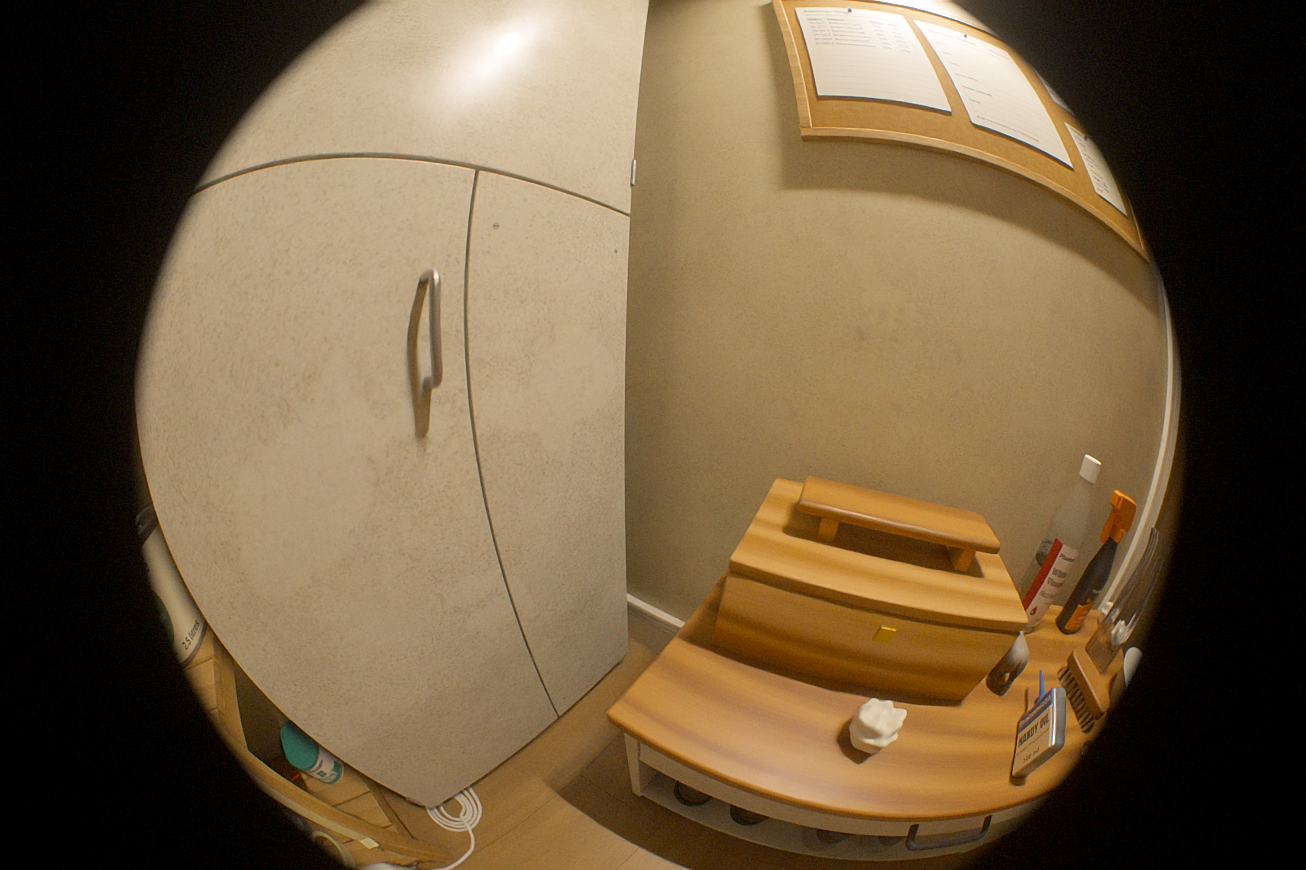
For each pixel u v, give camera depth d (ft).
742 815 0.831
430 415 0.799
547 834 0.810
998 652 0.432
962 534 0.653
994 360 0.826
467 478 0.945
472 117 0.547
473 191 0.698
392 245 0.558
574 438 1.334
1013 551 0.862
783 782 0.463
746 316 1.427
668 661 0.890
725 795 0.615
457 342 0.821
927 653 0.572
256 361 0.316
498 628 1.125
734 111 1.074
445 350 0.795
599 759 1.433
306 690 0.362
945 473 1.064
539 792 1.108
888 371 1.133
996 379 0.838
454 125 0.519
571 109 0.806
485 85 0.502
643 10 0.684
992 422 0.886
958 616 0.514
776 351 1.395
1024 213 0.481
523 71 0.562
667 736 0.634
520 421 1.088
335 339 0.507
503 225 0.819
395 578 0.740
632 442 2.009
